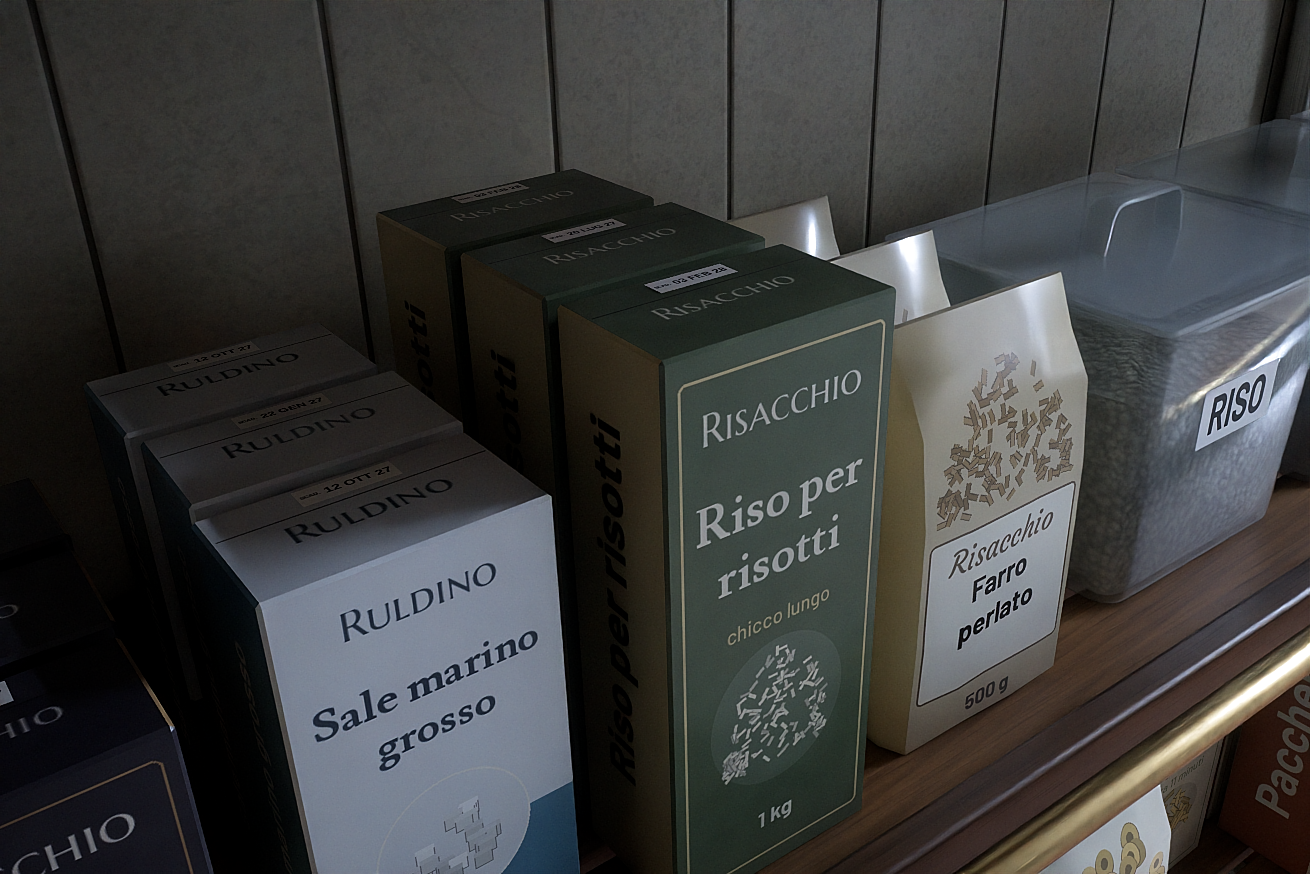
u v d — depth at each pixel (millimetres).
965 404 452
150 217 508
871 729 510
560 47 593
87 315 508
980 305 463
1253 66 961
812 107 704
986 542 479
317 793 333
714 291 382
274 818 364
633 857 450
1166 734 486
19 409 505
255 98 516
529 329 394
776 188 710
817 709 439
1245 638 535
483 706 358
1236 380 572
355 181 556
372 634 324
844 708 448
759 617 401
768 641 408
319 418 390
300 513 339
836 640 430
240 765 401
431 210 463
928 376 445
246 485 354
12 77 461
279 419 390
